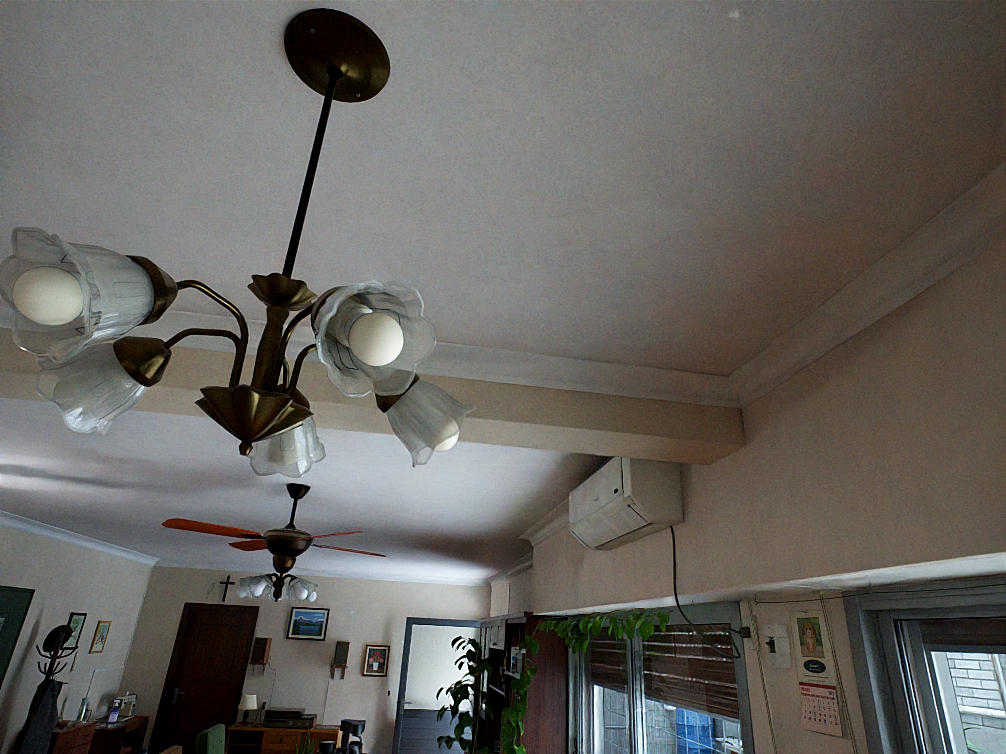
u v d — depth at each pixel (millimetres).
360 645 8181
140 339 672
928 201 1077
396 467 2996
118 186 1143
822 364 1502
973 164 992
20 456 3152
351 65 849
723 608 2358
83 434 2714
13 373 1546
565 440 1846
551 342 1657
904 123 922
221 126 992
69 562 6115
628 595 2630
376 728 7830
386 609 8415
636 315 1499
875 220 1131
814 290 1358
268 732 7249
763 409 1742
